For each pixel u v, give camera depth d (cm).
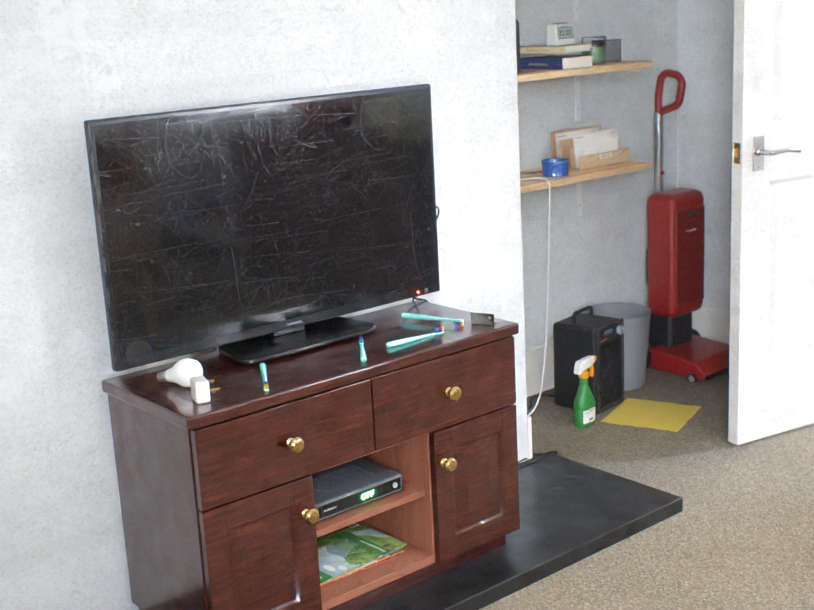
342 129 276.7
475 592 276.6
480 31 316.8
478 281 330.4
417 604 272.5
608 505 319.7
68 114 247.1
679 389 422.0
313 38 283.1
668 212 427.3
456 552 282.7
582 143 400.2
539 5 399.0
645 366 426.4
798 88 350.4
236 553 242.3
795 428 379.0
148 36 255.9
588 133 401.9
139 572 263.4
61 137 246.9
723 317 454.7
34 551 257.1
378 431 261.0
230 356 264.5
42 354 251.5
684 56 447.1
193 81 264.5
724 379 430.1
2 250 242.5
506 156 330.0
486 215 328.6
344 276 283.7
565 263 426.9
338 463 255.1
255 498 242.5
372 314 298.7
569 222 424.9
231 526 239.7
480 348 277.4
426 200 296.6
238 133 259.0
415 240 296.3
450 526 280.0
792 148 344.3
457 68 313.6
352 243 283.7
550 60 382.4
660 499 321.8
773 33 342.5
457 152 318.1
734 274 354.5
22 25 238.1
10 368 247.4
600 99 425.5
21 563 255.6
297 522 250.4
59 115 245.9
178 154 250.4
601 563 296.0
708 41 437.8
